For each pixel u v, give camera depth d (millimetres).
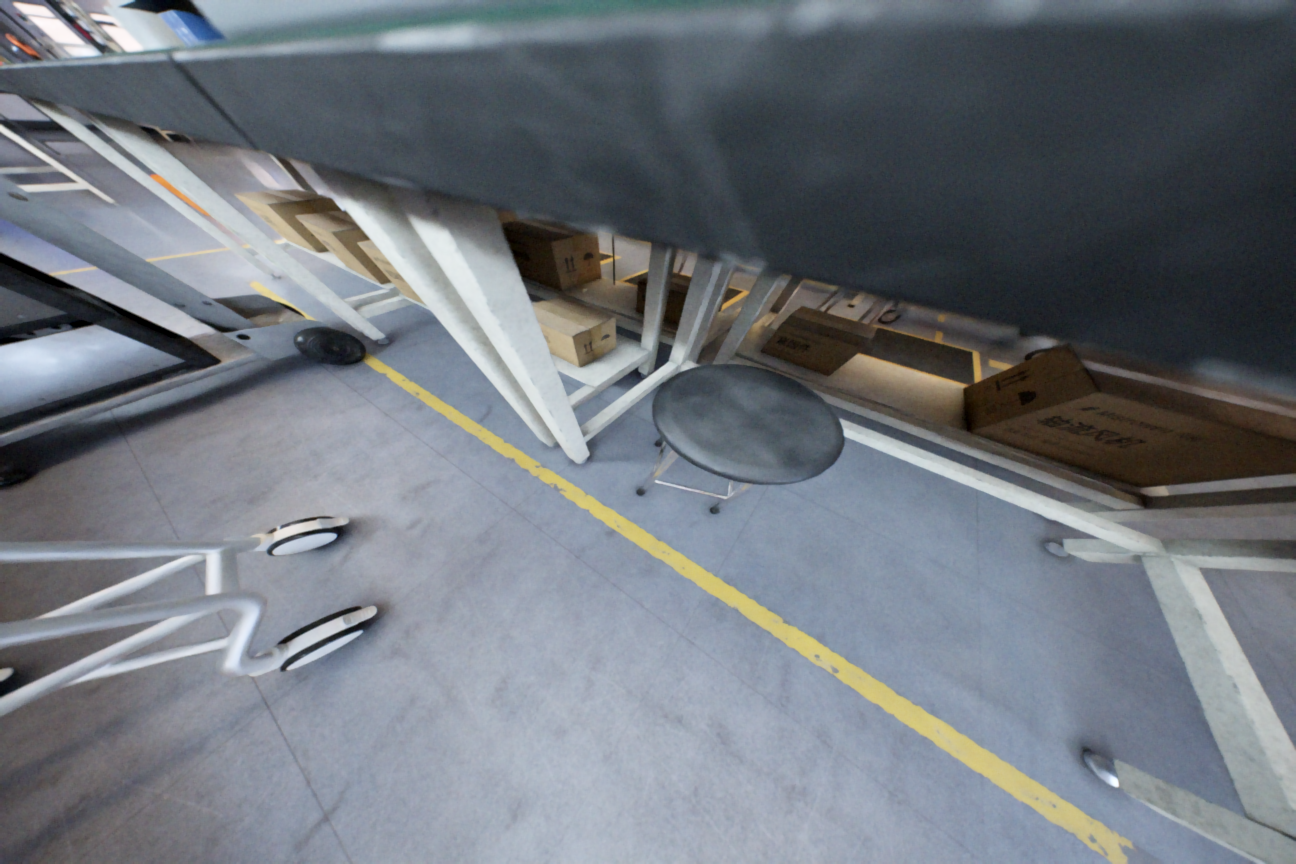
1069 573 647
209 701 452
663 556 633
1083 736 469
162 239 1823
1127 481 618
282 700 456
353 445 800
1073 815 413
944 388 829
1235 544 477
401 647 507
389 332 1202
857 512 728
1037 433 628
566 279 1139
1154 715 490
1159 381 541
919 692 497
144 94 177
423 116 75
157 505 660
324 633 453
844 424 723
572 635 530
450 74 62
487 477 749
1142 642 562
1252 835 331
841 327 781
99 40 254
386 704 458
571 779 415
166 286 716
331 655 496
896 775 431
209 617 524
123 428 804
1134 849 395
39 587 544
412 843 373
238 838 370
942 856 384
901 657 529
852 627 558
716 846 382
